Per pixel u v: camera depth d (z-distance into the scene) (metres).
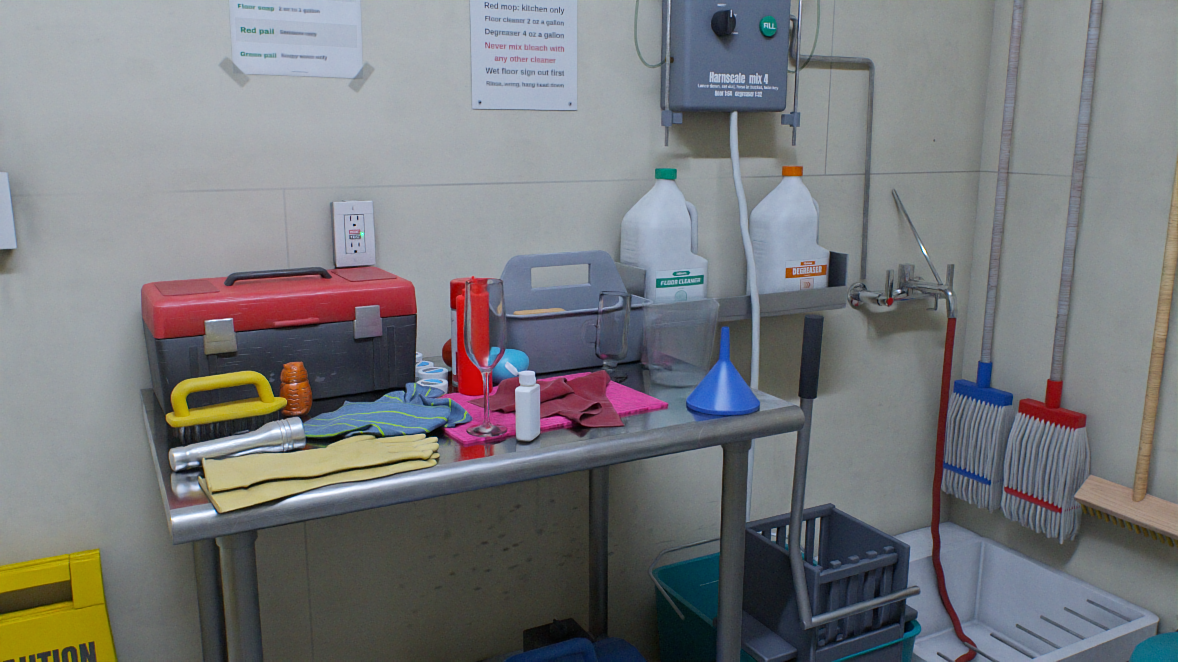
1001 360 2.445
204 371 1.414
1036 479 2.265
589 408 1.450
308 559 1.791
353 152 1.690
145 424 1.506
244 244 1.632
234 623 1.176
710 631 1.887
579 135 1.893
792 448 2.320
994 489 2.394
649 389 1.582
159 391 1.440
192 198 1.580
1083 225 2.208
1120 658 2.063
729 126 2.057
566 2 1.825
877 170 2.282
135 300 1.568
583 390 1.510
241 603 1.172
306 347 1.484
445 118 1.757
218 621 1.628
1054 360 2.226
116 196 1.526
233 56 1.568
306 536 1.781
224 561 1.162
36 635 1.533
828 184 2.218
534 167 1.860
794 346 2.262
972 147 2.419
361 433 1.291
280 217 1.652
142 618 1.668
